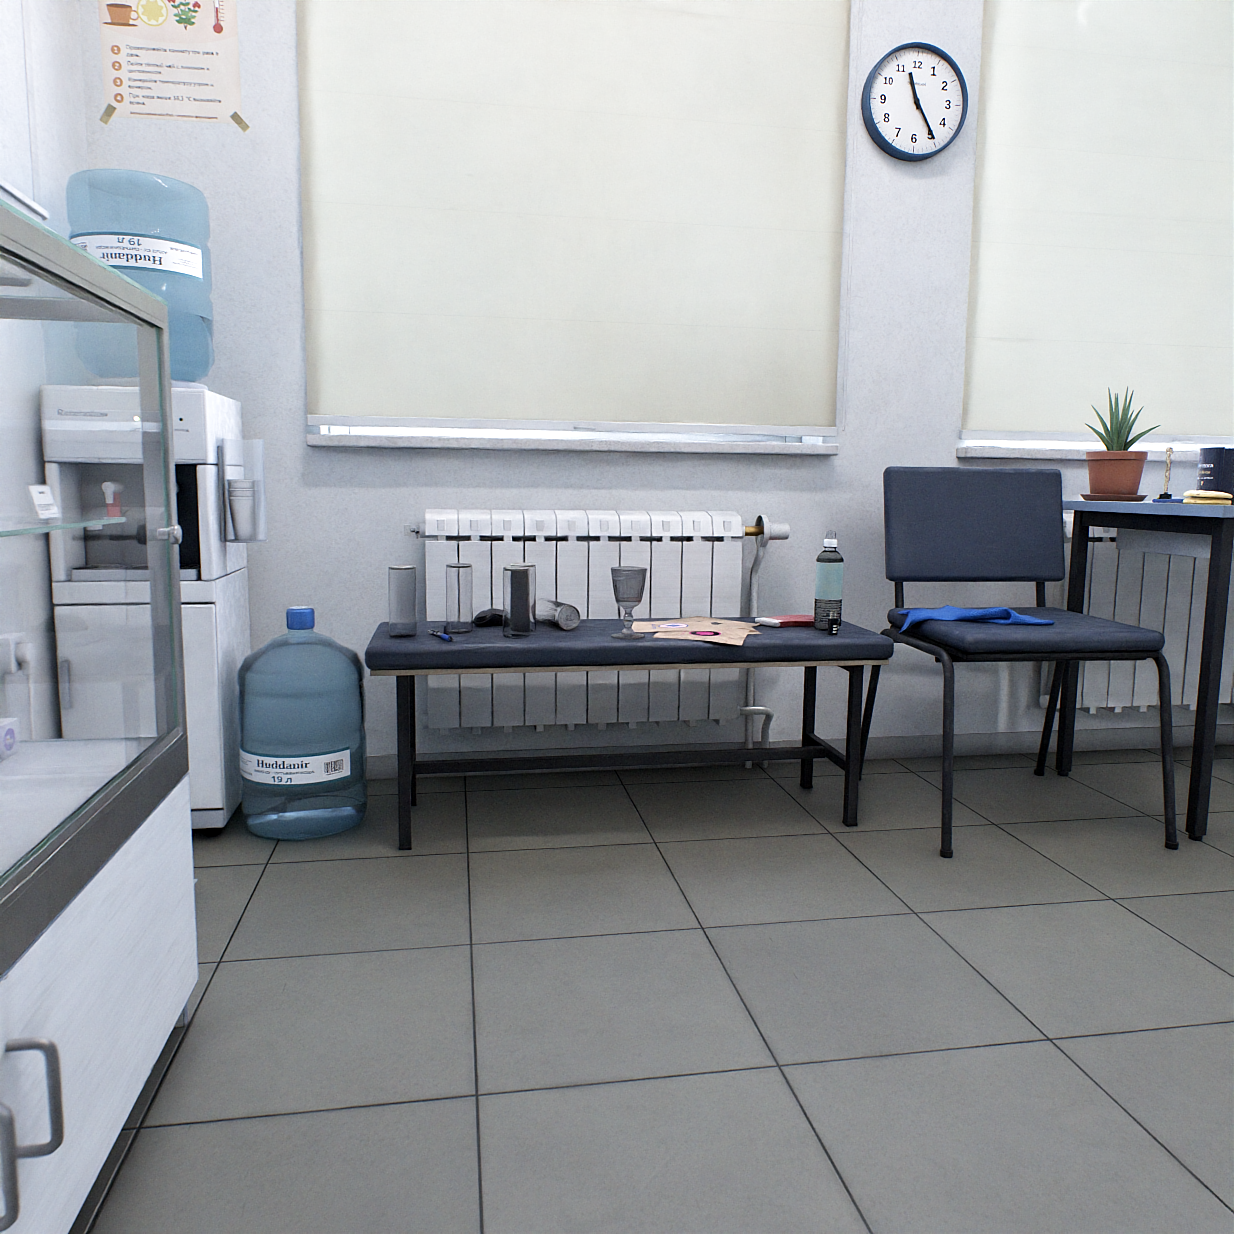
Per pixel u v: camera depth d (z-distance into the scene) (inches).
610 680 95.39
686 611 95.84
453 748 98.11
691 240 95.09
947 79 97.18
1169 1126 45.71
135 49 85.15
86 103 85.06
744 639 80.66
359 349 90.96
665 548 94.65
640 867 75.65
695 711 97.34
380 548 94.32
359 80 88.13
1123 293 103.79
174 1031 52.53
